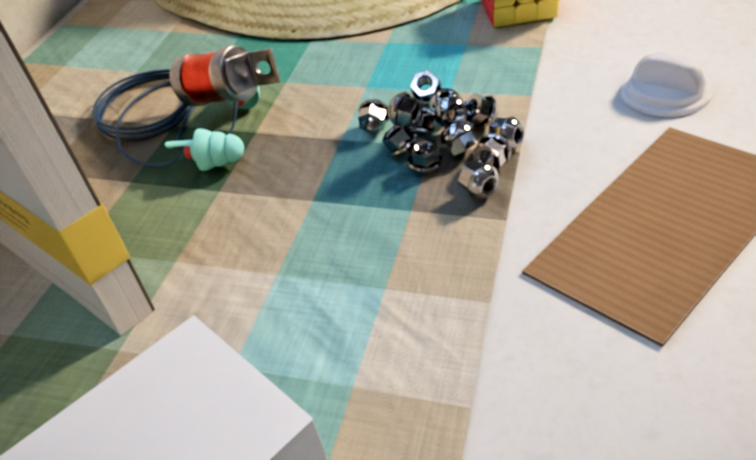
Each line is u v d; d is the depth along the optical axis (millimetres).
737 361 376
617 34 606
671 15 616
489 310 414
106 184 534
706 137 501
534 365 385
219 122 577
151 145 564
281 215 490
